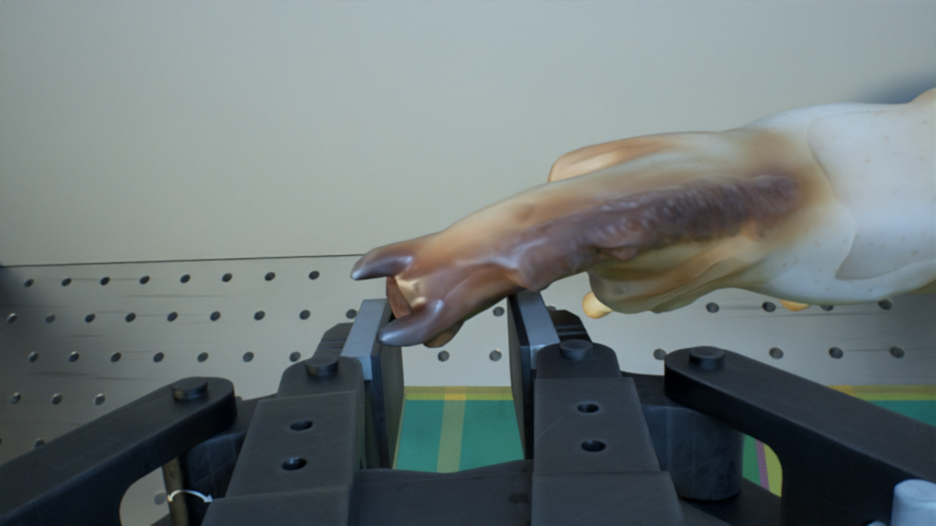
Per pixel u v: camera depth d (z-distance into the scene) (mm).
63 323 430
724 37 280
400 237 404
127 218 409
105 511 90
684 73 296
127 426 99
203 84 321
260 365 391
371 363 123
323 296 409
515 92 311
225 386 111
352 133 339
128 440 95
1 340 430
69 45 308
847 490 85
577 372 109
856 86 294
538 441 79
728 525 73
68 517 85
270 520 62
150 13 292
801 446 90
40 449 94
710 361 108
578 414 84
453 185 364
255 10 287
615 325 370
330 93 320
